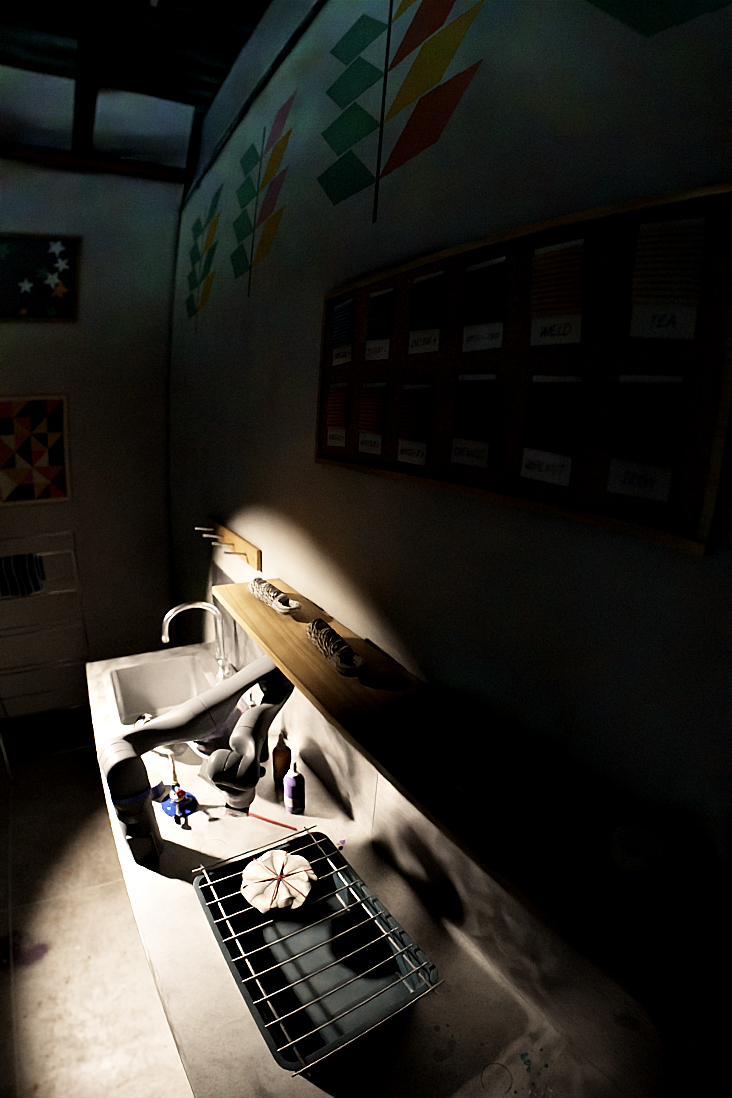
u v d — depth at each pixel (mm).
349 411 907
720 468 376
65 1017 1013
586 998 542
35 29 1206
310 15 835
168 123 1920
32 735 2399
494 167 538
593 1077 500
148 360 2366
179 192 2118
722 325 350
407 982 696
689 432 400
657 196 361
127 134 1830
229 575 1757
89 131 1536
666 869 416
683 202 345
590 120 405
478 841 477
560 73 413
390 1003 655
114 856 1728
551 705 601
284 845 913
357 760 1069
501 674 675
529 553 610
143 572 2706
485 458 634
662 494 433
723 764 404
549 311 503
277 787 1226
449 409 680
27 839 1688
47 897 1438
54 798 1974
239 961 712
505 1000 659
